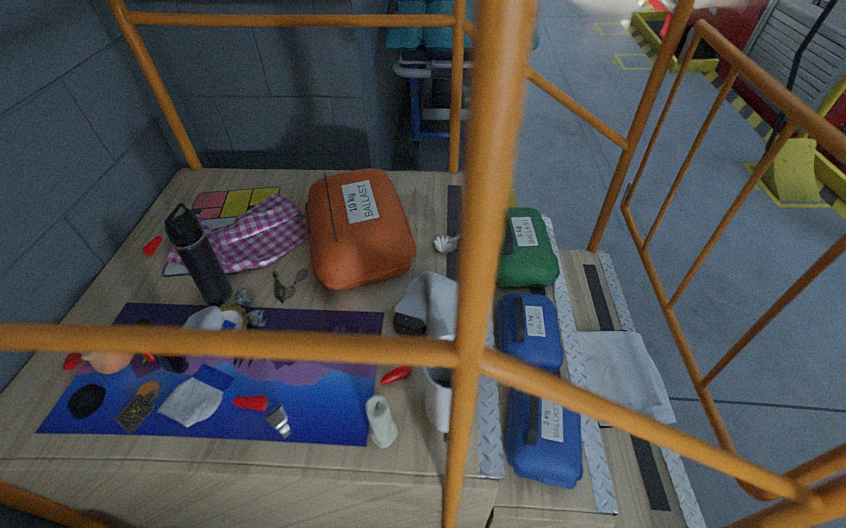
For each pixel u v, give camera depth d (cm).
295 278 112.0
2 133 92.1
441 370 86.5
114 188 120.1
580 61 321.3
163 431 85.2
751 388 142.8
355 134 154.5
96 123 114.1
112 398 90.3
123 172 123.3
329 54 134.9
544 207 207.9
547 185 219.6
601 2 409.6
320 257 103.4
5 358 93.5
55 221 103.1
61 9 105.1
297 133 155.7
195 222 92.2
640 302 167.7
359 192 115.2
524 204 209.8
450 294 105.5
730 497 121.3
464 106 231.0
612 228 196.7
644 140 246.0
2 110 92.1
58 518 99.9
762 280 173.8
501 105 23.1
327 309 104.9
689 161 107.0
